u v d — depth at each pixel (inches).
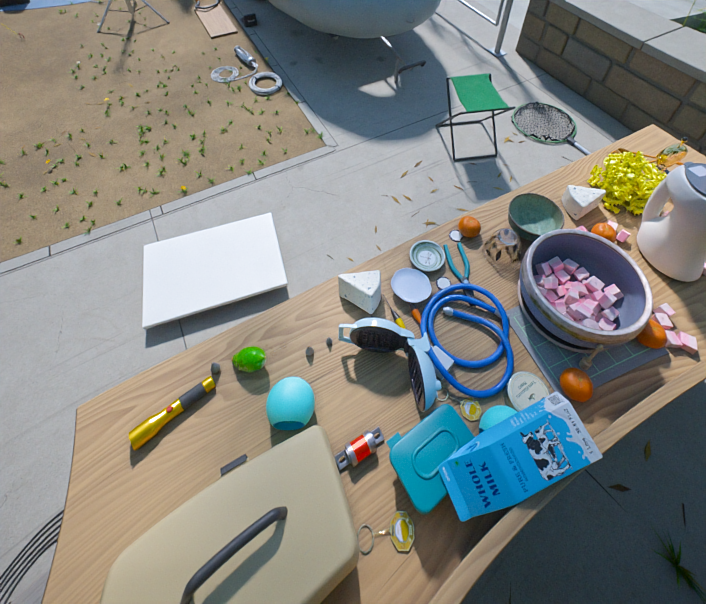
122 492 34.99
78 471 36.02
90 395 68.97
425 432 34.70
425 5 110.93
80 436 37.34
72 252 85.98
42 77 125.07
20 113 114.21
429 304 44.29
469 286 45.22
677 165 59.32
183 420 37.64
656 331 41.37
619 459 64.50
